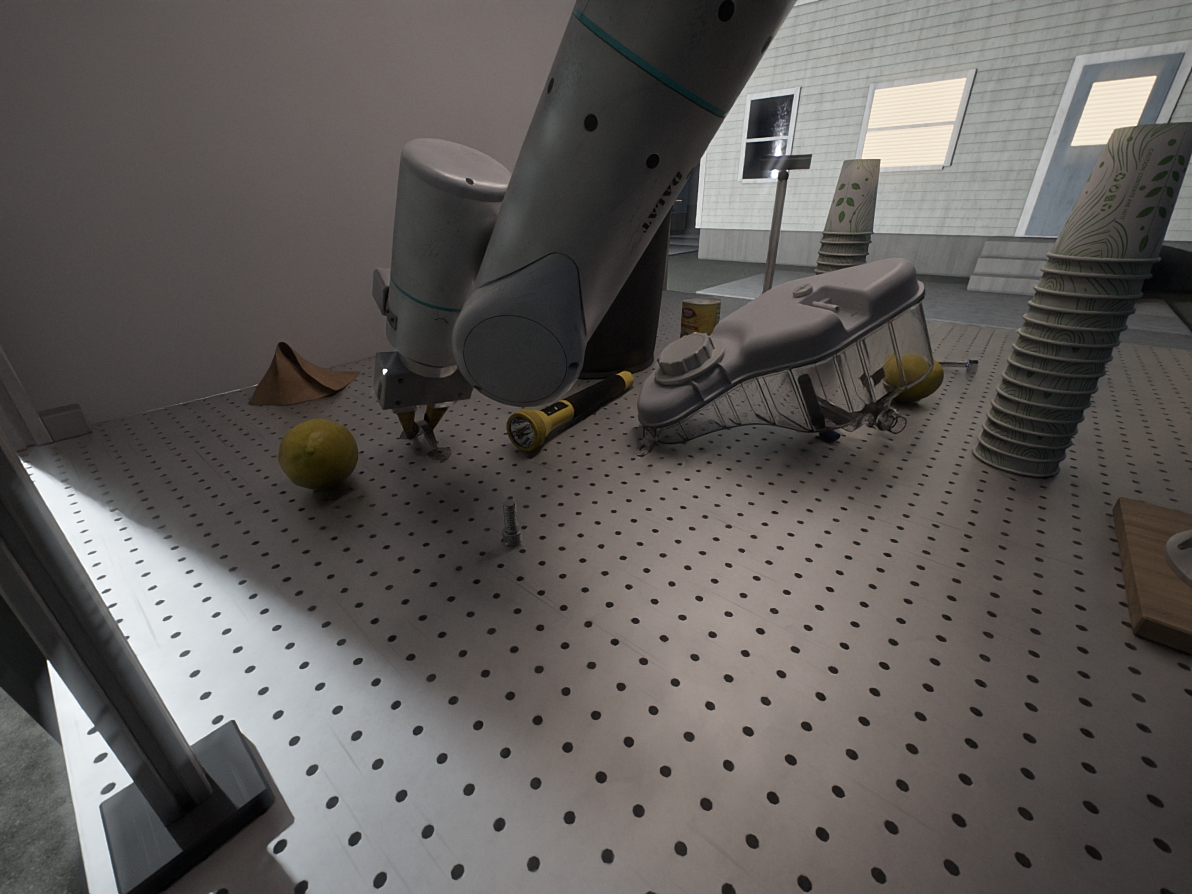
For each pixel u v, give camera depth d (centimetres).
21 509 17.1
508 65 104.2
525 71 107.6
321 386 79.8
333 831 24.6
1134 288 45.5
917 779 26.4
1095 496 50.6
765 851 23.6
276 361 75.7
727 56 24.5
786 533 45.7
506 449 61.8
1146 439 62.0
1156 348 97.4
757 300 63.9
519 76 106.9
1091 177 45.7
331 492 53.2
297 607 38.2
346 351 95.0
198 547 45.0
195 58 68.2
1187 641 33.0
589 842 24.0
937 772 26.7
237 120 73.4
